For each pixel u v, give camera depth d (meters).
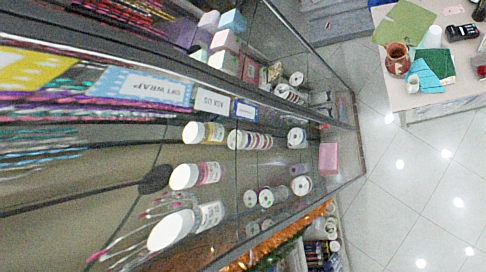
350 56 1.869
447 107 0.991
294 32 0.732
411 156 1.511
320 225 1.202
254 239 0.304
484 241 1.248
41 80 0.160
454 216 1.333
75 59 0.171
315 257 1.081
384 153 1.529
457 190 1.400
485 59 0.793
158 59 0.214
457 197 1.382
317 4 1.720
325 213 1.232
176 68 0.234
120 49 0.188
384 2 1.702
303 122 0.660
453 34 0.779
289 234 0.629
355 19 1.857
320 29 1.838
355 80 1.772
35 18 0.166
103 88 0.177
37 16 0.165
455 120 1.596
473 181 1.416
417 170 1.470
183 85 0.246
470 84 0.755
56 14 0.171
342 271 1.084
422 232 1.304
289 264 0.805
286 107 0.571
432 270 1.195
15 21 0.160
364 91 1.728
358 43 1.920
